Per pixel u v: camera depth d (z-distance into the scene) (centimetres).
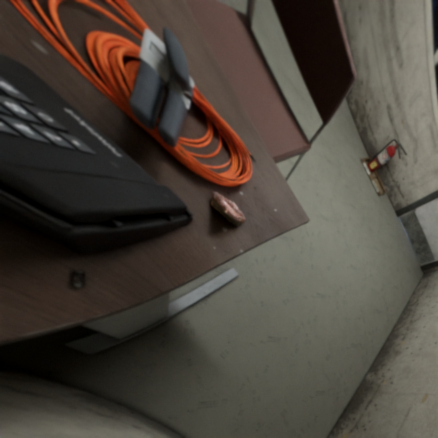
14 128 30.9
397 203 281.4
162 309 70.5
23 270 31.4
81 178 30.2
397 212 289.2
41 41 37.6
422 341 194.9
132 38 44.8
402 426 131.1
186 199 44.8
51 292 32.2
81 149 34.1
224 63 81.9
